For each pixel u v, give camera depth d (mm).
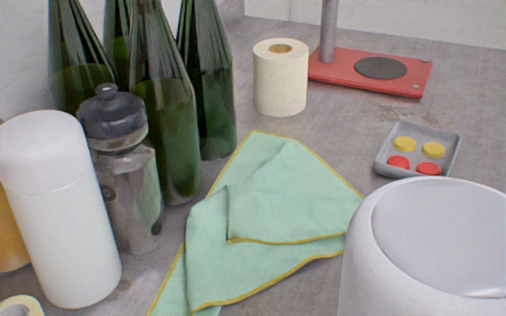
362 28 1529
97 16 779
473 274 299
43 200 431
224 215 619
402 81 897
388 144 745
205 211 615
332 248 581
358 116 827
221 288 525
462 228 332
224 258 561
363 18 1510
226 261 557
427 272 302
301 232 594
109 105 480
